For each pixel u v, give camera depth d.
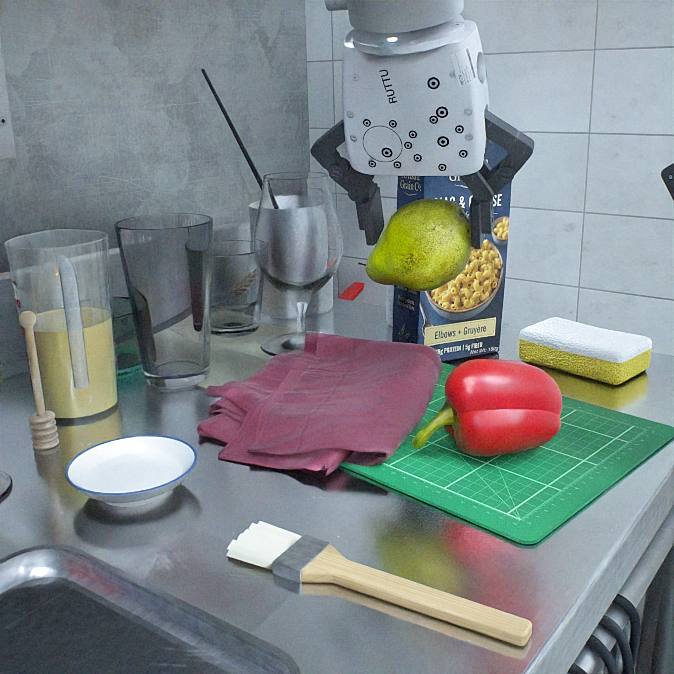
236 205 1.146
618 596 0.556
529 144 0.548
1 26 0.819
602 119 0.976
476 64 0.519
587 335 0.752
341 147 1.222
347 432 0.583
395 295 0.780
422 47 0.497
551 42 0.989
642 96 0.941
